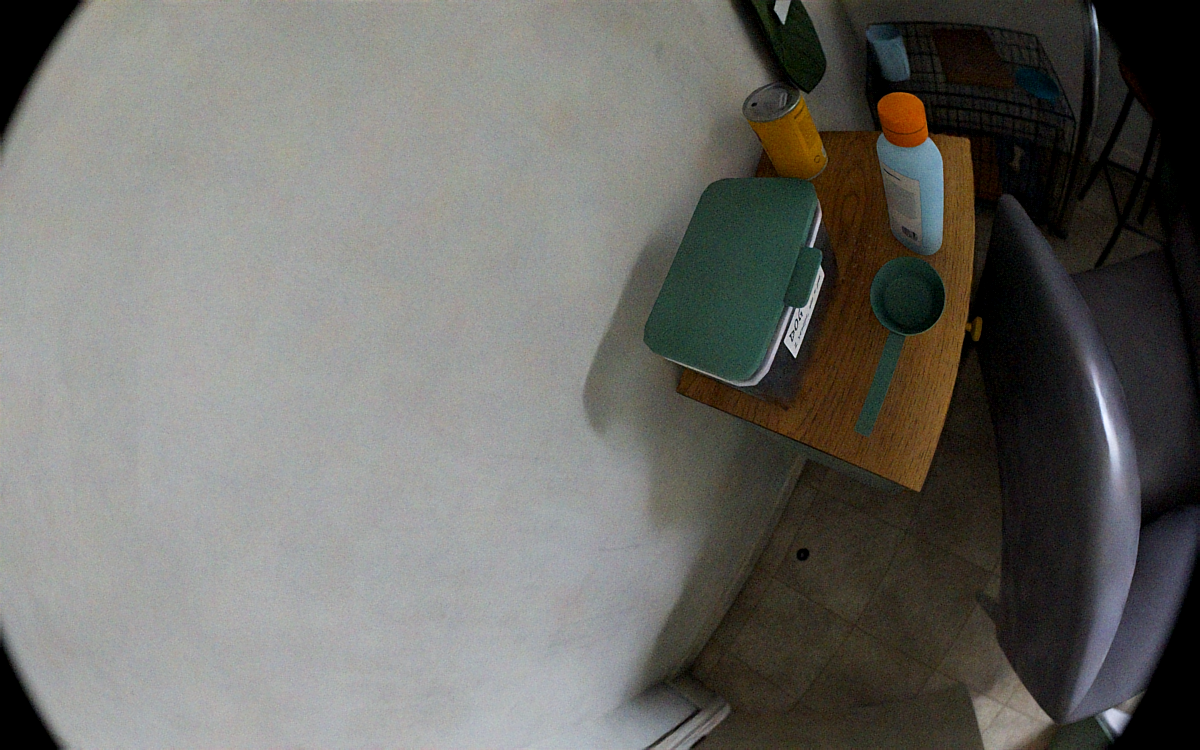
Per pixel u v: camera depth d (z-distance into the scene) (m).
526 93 0.244
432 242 0.246
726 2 0.326
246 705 0.205
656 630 0.737
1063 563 0.154
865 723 0.527
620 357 0.398
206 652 0.177
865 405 0.273
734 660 0.954
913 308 0.257
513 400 0.331
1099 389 0.133
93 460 0.104
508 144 0.253
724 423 0.596
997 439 0.427
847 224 0.323
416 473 0.291
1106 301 0.180
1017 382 0.318
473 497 0.334
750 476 0.758
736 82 0.384
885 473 0.253
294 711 0.247
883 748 0.392
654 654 0.801
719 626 1.034
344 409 0.240
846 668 0.707
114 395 0.116
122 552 0.122
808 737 0.580
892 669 0.610
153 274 0.123
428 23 0.175
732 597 1.004
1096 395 0.136
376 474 0.269
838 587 0.820
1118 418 0.108
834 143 0.344
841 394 0.300
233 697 0.194
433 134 0.217
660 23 0.286
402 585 0.309
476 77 0.216
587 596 0.508
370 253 0.221
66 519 0.078
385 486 0.276
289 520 0.228
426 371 0.273
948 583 0.591
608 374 0.395
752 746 0.630
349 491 0.257
